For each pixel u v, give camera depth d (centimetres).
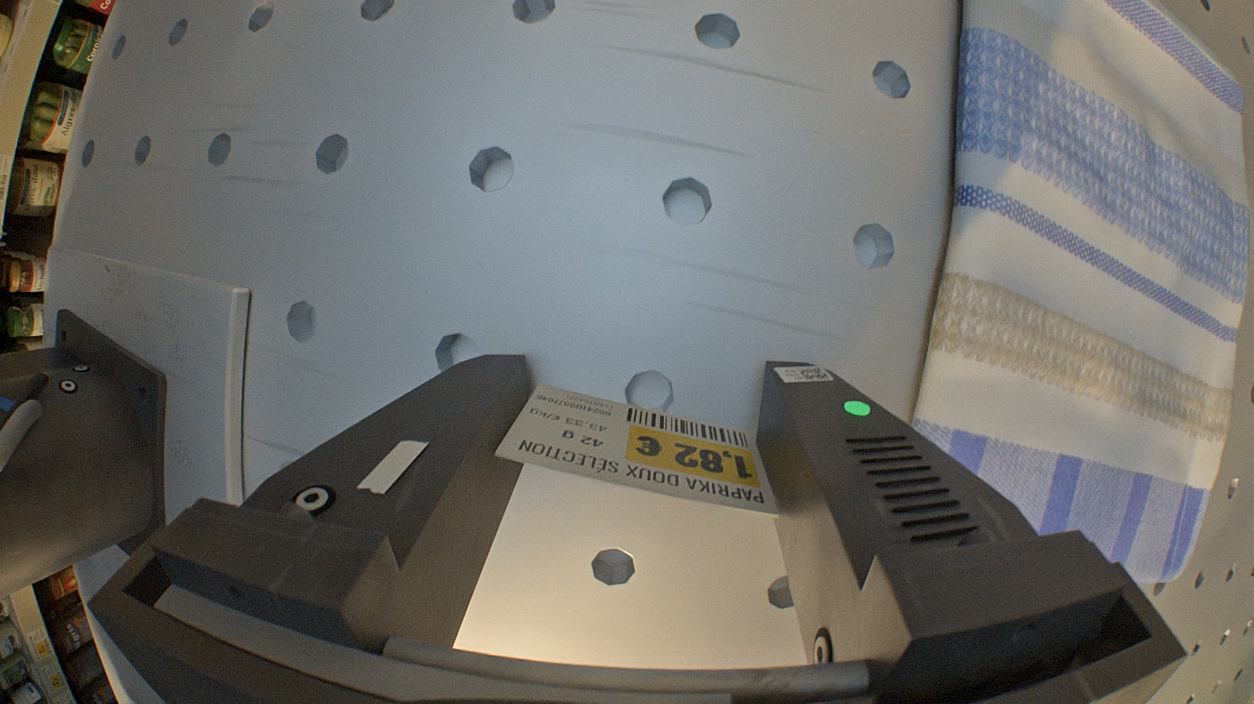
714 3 12.5
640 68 12.7
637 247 13.2
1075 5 10.2
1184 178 10.4
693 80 12.7
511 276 13.4
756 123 12.8
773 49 12.5
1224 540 13.2
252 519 5.5
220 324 13.0
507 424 11.0
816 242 13.0
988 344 11.5
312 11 12.8
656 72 12.7
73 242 13.9
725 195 13.0
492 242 13.3
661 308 13.3
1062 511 11.7
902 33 12.3
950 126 12.5
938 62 12.3
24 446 7.9
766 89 12.7
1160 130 10.6
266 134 13.2
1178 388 11.5
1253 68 10.6
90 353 12.9
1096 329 11.5
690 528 13.8
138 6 12.8
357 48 12.9
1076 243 11.4
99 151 13.5
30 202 39.0
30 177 37.6
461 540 8.1
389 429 9.1
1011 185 11.1
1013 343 11.4
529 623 14.3
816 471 7.9
